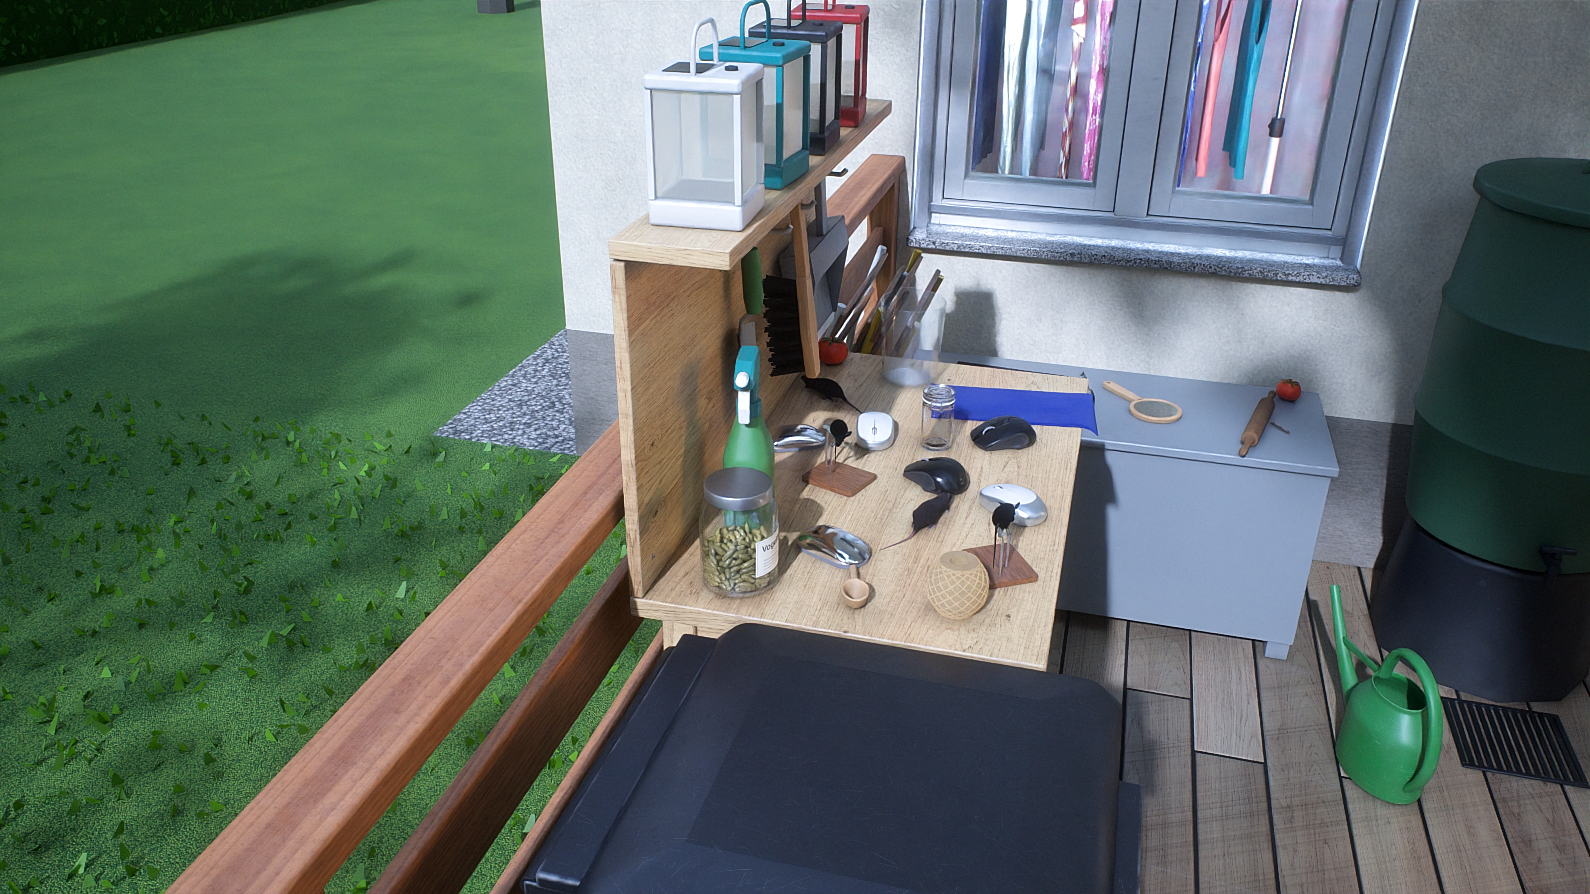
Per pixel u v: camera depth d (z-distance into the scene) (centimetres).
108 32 1056.3
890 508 175.1
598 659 158.3
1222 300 304.9
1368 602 310.2
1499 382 248.9
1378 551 322.4
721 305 169.5
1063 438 196.3
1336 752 256.9
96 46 1048.0
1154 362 316.2
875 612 151.5
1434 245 286.6
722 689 134.3
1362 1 279.7
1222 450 269.4
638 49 316.2
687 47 312.6
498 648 122.4
